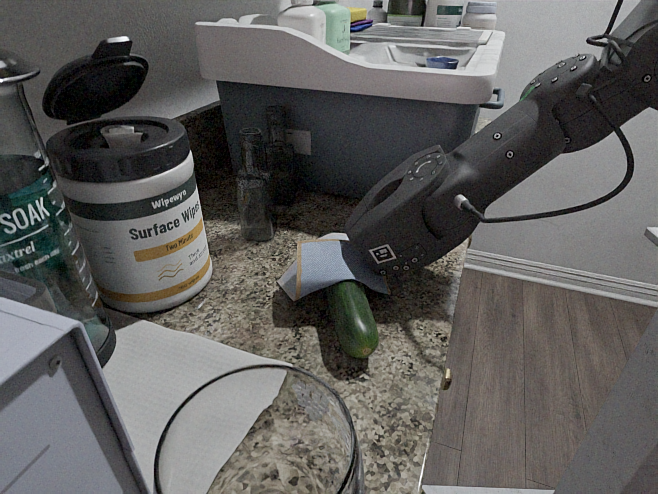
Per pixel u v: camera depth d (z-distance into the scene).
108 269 0.383
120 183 0.337
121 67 0.352
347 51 0.703
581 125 0.381
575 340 1.660
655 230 0.522
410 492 0.272
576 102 0.372
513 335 1.679
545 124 0.376
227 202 0.618
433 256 0.422
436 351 0.375
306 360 0.364
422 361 0.365
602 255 1.835
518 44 1.552
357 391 0.338
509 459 1.244
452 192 0.383
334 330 0.396
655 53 0.339
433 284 0.458
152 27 0.637
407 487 0.274
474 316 1.771
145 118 0.408
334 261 0.409
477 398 1.424
